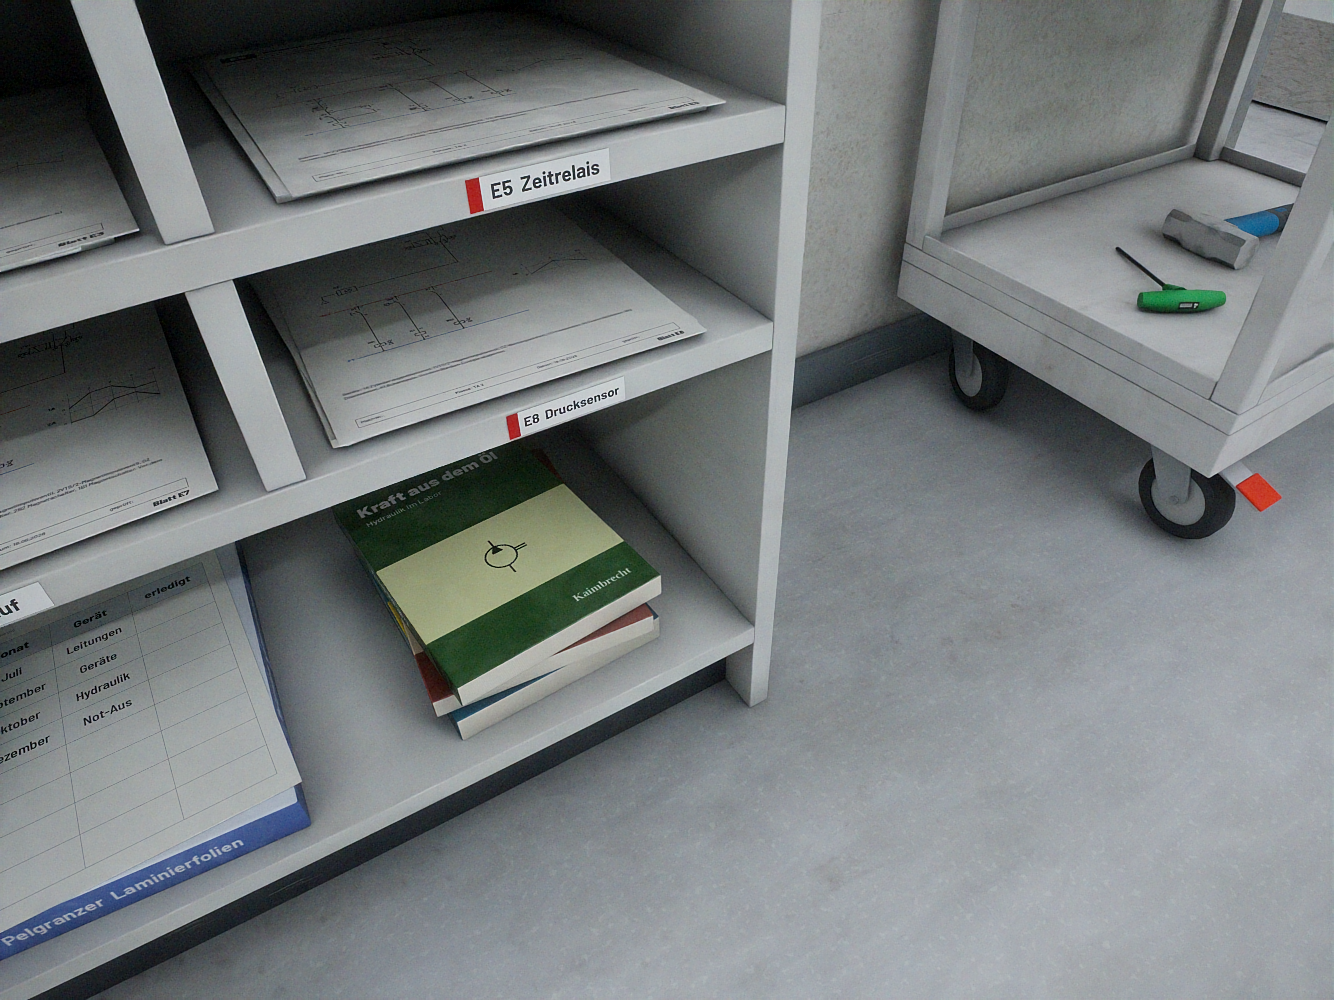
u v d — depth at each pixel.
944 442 1.043
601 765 0.716
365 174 0.351
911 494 0.970
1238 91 1.160
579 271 0.551
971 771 0.701
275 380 0.473
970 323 0.972
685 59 0.487
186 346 0.507
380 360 0.474
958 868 0.638
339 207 0.342
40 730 0.584
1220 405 0.747
